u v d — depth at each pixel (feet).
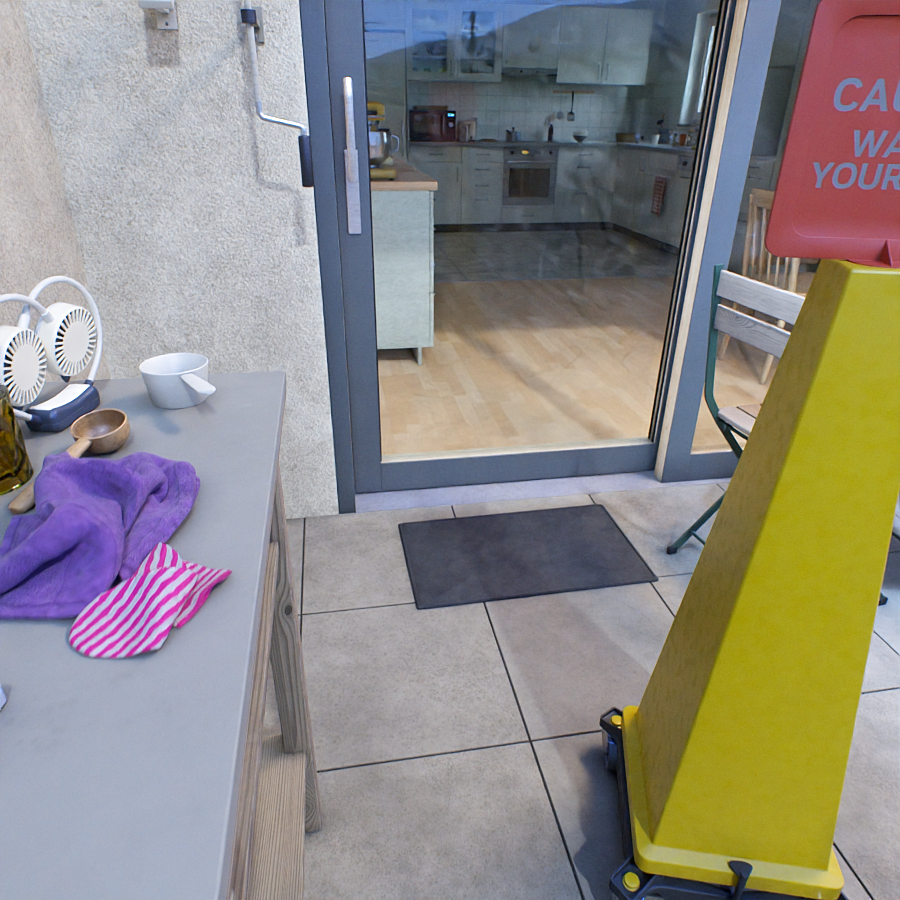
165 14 4.946
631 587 6.138
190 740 1.183
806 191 2.374
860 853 3.945
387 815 4.124
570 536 6.828
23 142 4.661
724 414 5.941
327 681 5.085
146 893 0.952
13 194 4.456
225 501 1.904
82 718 1.223
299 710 3.546
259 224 5.733
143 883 0.964
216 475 2.039
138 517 1.721
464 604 5.898
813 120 2.266
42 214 4.889
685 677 3.373
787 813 3.257
